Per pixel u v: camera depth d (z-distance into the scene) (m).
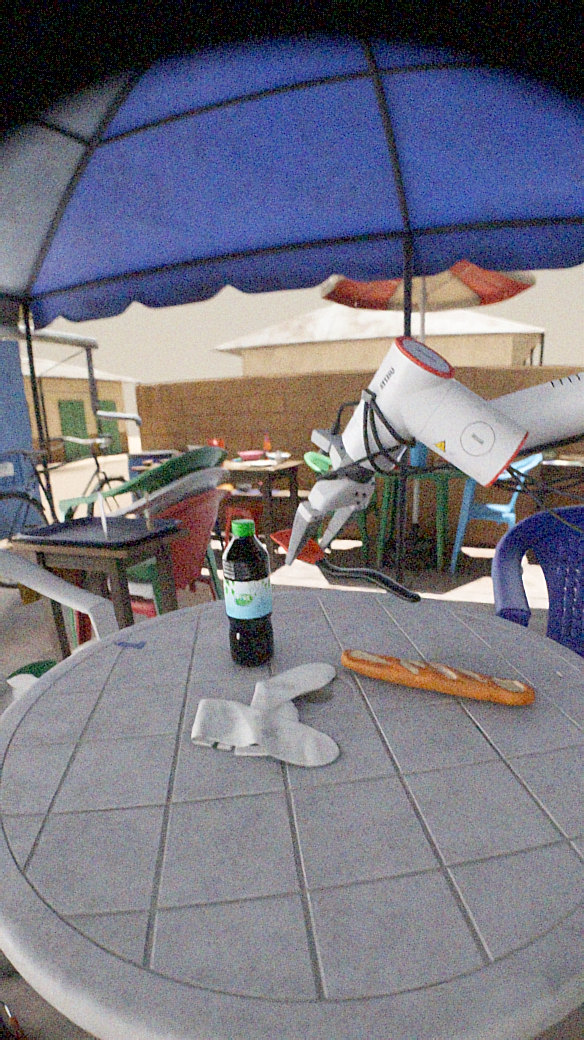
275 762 0.482
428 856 0.369
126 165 2.124
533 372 3.528
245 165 2.072
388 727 0.534
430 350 0.556
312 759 0.481
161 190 2.256
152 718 0.558
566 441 0.669
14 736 0.520
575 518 1.296
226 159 2.047
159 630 0.798
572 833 0.381
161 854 0.375
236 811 0.420
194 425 4.563
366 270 2.566
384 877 0.354
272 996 0.269
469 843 0.380
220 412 4.437
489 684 0.571
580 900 0.321
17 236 2.480
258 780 0.458
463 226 2.290
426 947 0.297
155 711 0.571
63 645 1.419
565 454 3.643
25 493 3.159
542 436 0.608
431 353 0.550
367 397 0.551
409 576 3.341
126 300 3.064
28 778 0.455
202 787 0.449
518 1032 0.250
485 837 0.385
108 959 0.288
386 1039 0.243
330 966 0.288
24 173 1.978
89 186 2.258
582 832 0.381
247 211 2.355
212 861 0.368
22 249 2.642
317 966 0.289
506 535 1.296
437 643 0.732
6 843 0.376
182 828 0.401
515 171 1.888
